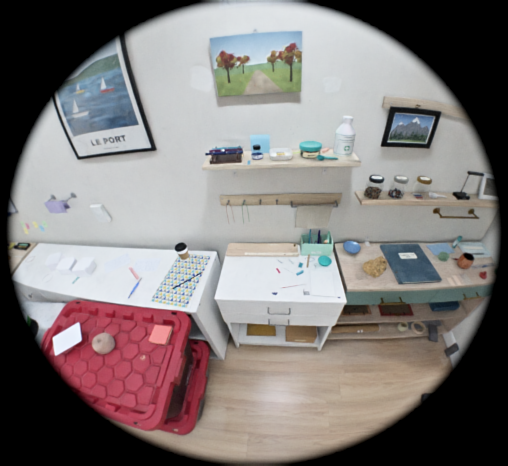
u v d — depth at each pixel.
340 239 1.197
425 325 1.386
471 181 0.872
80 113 0.804
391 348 1.376
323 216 1.012
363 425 1.031
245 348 1.480
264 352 1.449
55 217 1.264
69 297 1.066
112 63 0.670
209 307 1.121
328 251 1.120
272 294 0.988
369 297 1.003
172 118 0.824
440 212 1.012
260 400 1.213
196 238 1.285
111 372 0.731
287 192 1.019
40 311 1.013
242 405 1.196
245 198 1.045
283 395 1.226
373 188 0.920
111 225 1.269
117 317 0.926
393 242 1.180
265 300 0.966
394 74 0.646
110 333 0.862
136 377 0.720
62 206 1.088
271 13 0.562
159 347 0.812
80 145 0.907
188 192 1.063
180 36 0.623
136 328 0.880
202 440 1.040
